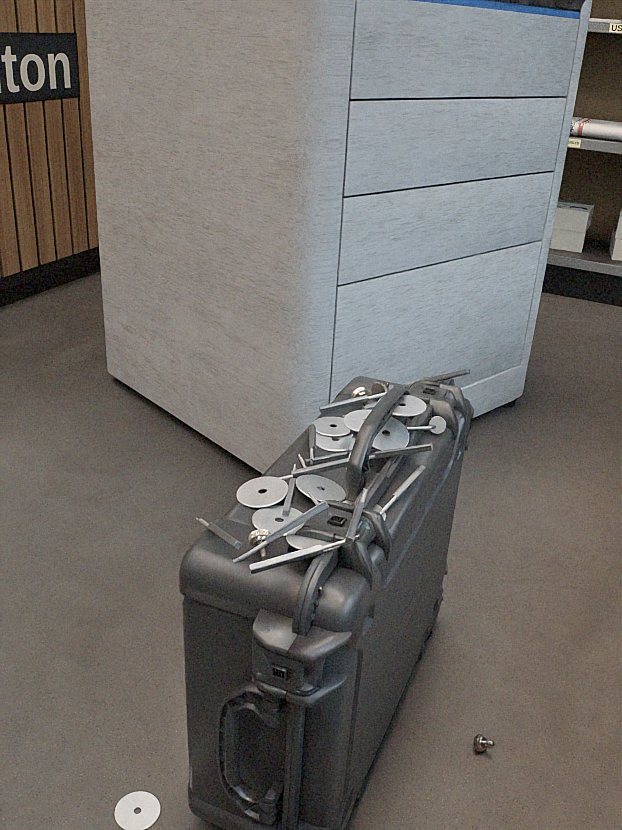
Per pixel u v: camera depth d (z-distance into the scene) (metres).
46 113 2.223
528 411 1.838
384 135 1.227
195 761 0.780
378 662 0.775
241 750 0.743
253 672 0.641
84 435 1.629
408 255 1.375
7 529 1.322
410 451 0.796
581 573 1.291
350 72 1.133
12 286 2.323
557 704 1.032
